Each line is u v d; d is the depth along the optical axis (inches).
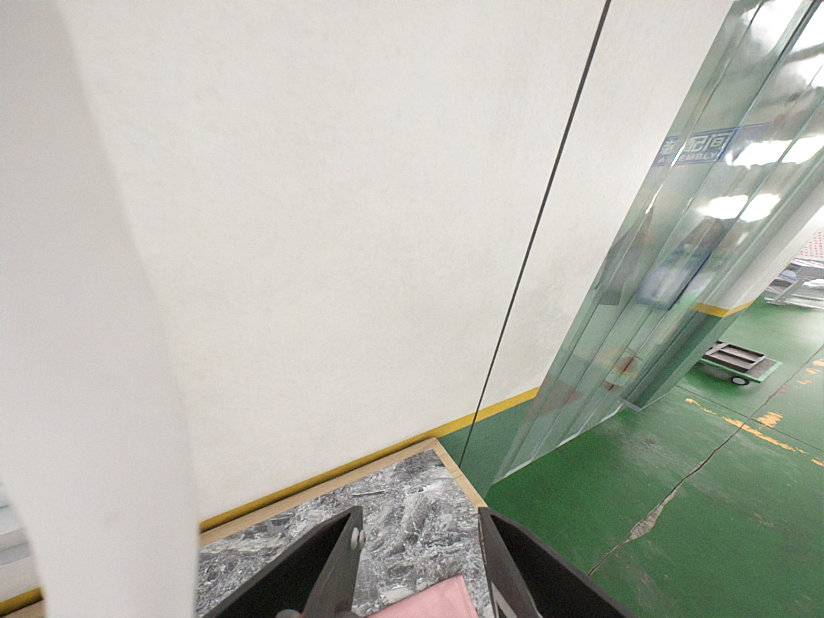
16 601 12.41
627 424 66.43
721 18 12.60
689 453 59.07
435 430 22.46
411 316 13.98
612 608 2.13
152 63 6.02
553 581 2.55
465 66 8.87
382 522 16.02
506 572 2.27
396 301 12.97
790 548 42.86
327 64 7.33
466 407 22.76
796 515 47.60
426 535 15.47
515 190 12.59
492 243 13.77
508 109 10.32
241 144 7.42
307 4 6.58
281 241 9.22
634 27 10.84
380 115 8.53
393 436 19.85
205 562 14.00
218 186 7.68
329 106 7.83
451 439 24.99
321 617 1.98
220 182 7.65
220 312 9.57
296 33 6.76
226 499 15.20
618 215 17.53
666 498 49.72
